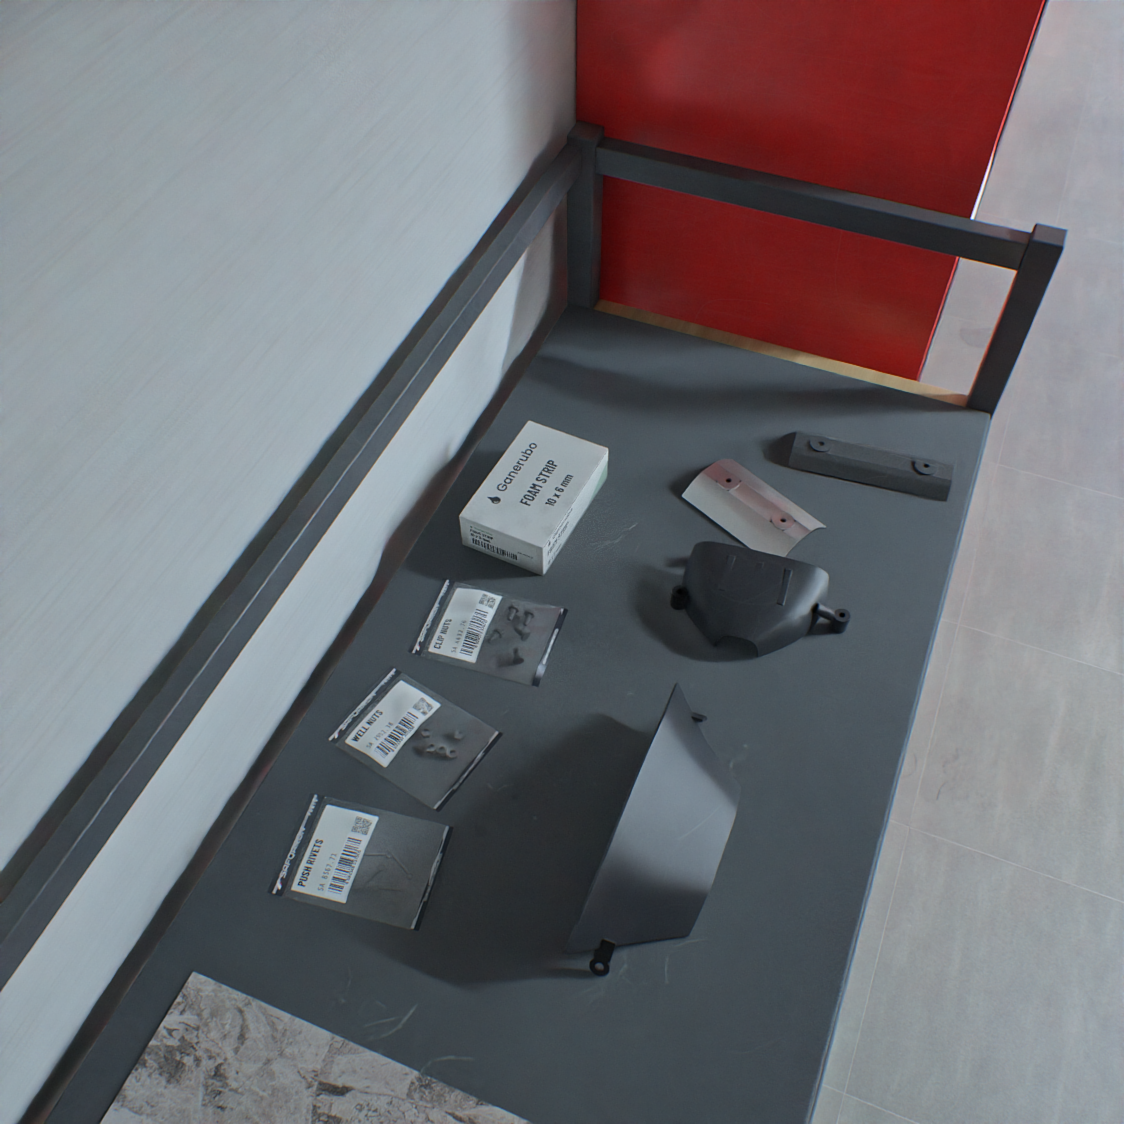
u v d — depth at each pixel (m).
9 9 0.560
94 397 0.708
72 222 0.644
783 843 1.015
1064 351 3.471
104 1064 0.898
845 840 1.016
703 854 0.974
